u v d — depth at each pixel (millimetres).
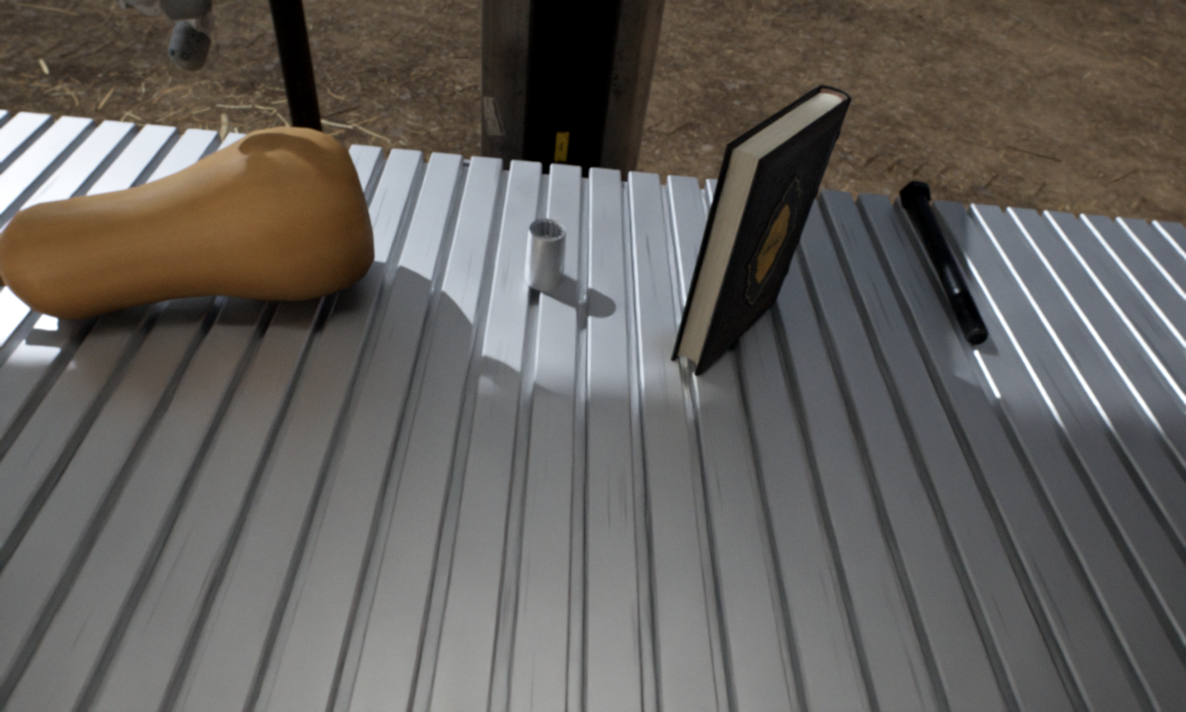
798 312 584
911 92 2612
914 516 457
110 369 478
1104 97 2742
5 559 392
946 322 593
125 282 467
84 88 2095
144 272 466
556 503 439
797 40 2847
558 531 426
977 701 379
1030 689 386
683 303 582
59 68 2157
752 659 384
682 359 552
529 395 512
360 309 539
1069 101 2687
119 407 457
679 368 528
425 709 363
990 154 2341
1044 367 566
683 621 395
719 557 424
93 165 631
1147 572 445
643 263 609
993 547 446
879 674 384
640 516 452
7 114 675
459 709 353
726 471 468
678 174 2079
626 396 504
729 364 536
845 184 2127
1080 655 403
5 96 2025
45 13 2397
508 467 454
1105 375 566
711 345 505
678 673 375
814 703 371
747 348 549
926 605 415
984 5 3343
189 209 458
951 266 617
